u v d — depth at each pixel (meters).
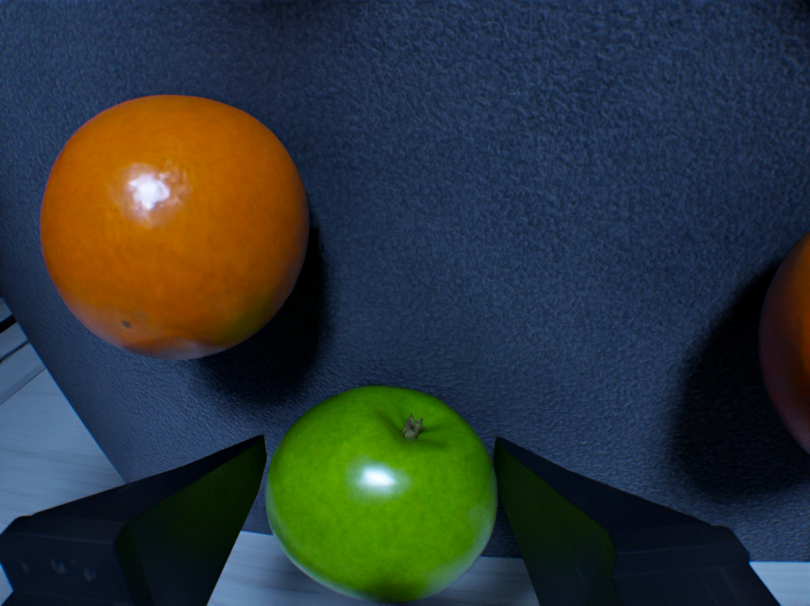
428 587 0.149
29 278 0.233
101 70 0.163
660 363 0.160
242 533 0.362
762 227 0.130
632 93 0.124
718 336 0.149
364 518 0.141
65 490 0.461
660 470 0.182
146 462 0.287
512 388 0.182
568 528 0.107
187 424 0.252
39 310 0.244
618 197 0.138
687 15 0.111
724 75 0.115
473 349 0.178
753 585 0.082
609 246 0.146
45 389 0.692
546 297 0.160
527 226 0.150
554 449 0.191
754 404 0.157
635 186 0.135
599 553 0.093
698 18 0.110
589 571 0.097
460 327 0.175
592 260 0.150
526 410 0.185
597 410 0.177
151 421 0.262
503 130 0.138
